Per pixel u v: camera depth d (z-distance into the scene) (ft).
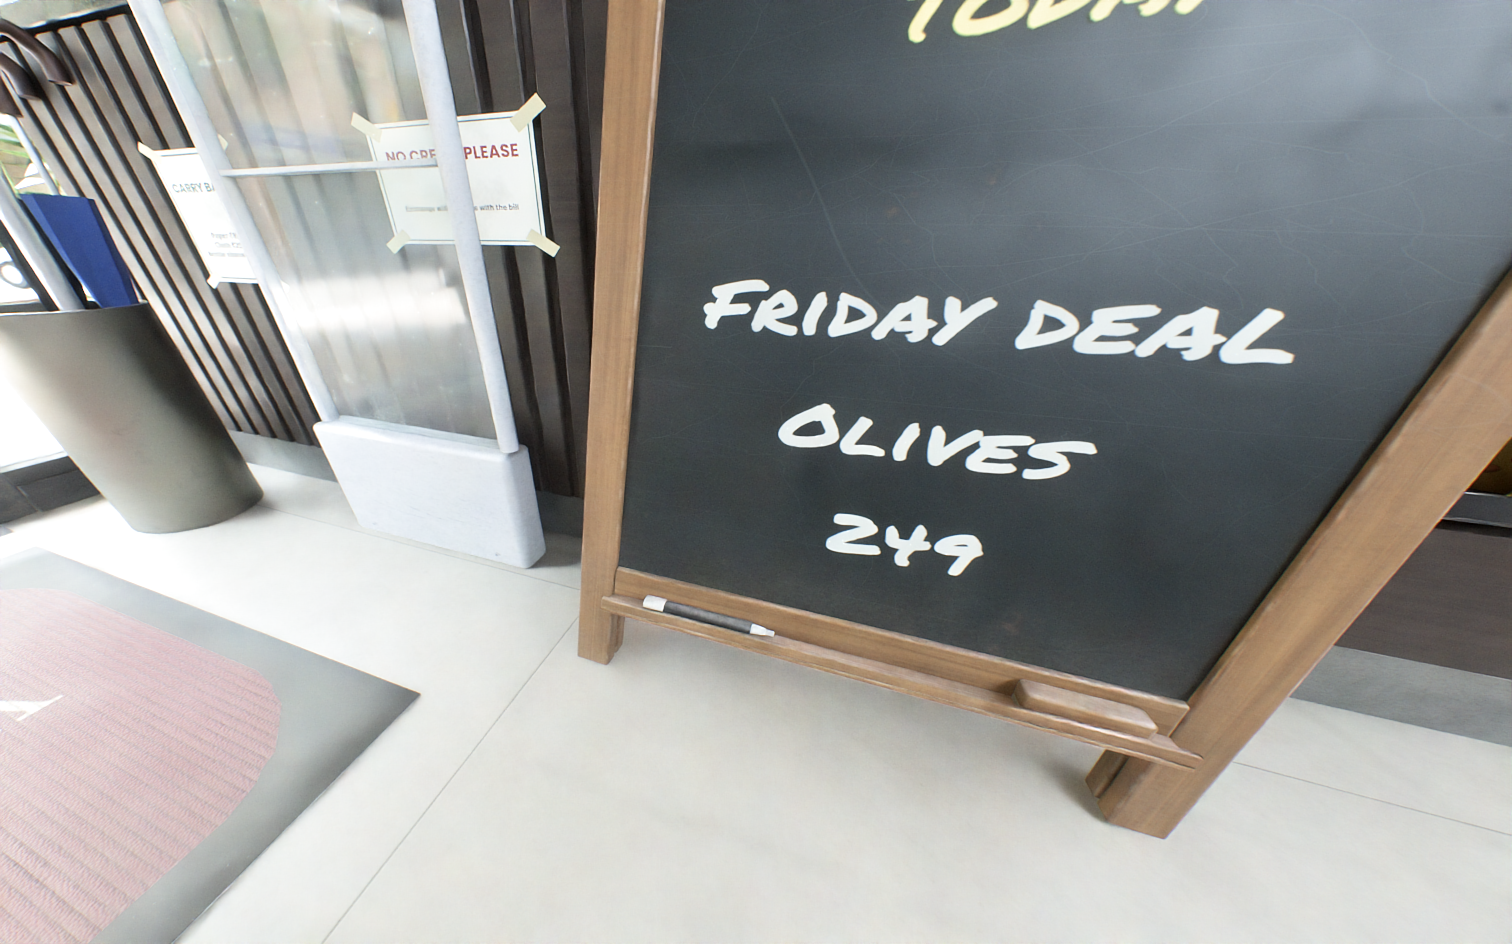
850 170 1.037
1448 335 0.825
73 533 2.607
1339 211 0.820
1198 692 1.139
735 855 1.259
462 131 1.585
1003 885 1.204
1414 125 0.763
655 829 1.313
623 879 1.209
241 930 1.114
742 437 1.327
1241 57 0.800
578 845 1.276
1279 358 0.903
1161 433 1.006
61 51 1.972
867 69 0.971
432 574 2.312
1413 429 0.861
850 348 1.156
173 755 1.477
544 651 1.882
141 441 2.336
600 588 1.668
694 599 1.544
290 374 2.642
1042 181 0.937
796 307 1.163
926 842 1.290
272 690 1.693
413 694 1.683
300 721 1.585
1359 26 0.750
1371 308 0.845
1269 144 0.822
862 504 1.274
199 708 1.625
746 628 1.456
